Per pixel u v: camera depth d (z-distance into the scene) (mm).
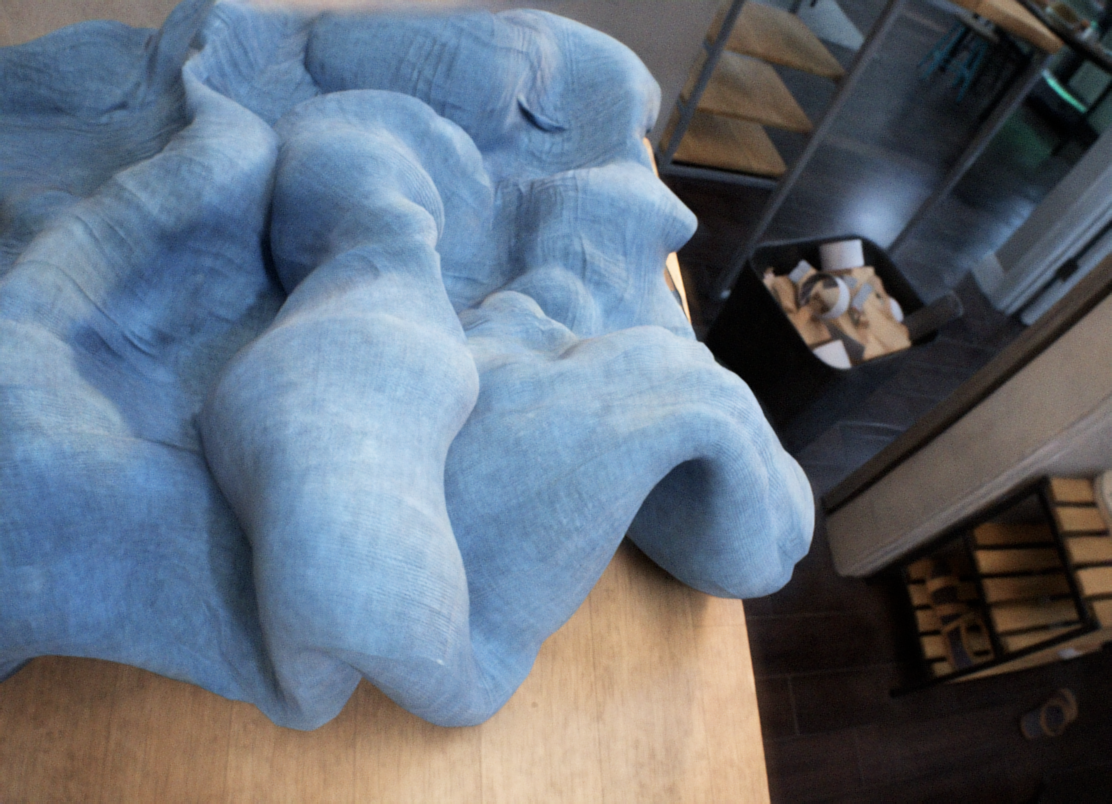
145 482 161
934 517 1121
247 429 156
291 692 159
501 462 188
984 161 2990
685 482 212
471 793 194
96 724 171
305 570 136
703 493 203
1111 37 3823
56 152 261
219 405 167
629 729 218
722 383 202
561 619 205
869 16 3865
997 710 1291
